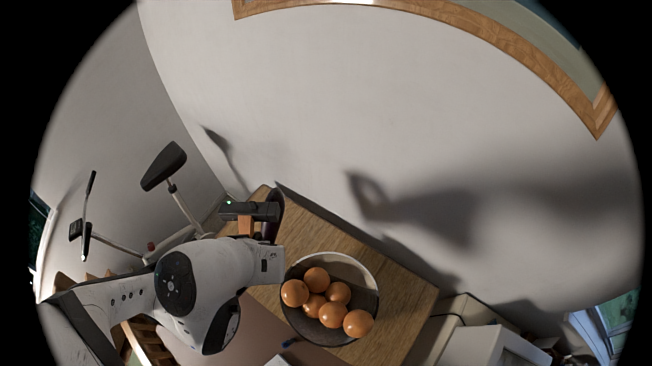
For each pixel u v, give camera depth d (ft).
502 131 0.560
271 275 0.976
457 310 1.740
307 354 1.569
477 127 0.638
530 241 0.831
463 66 0.451
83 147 0.802
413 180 1.177
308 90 1.002
